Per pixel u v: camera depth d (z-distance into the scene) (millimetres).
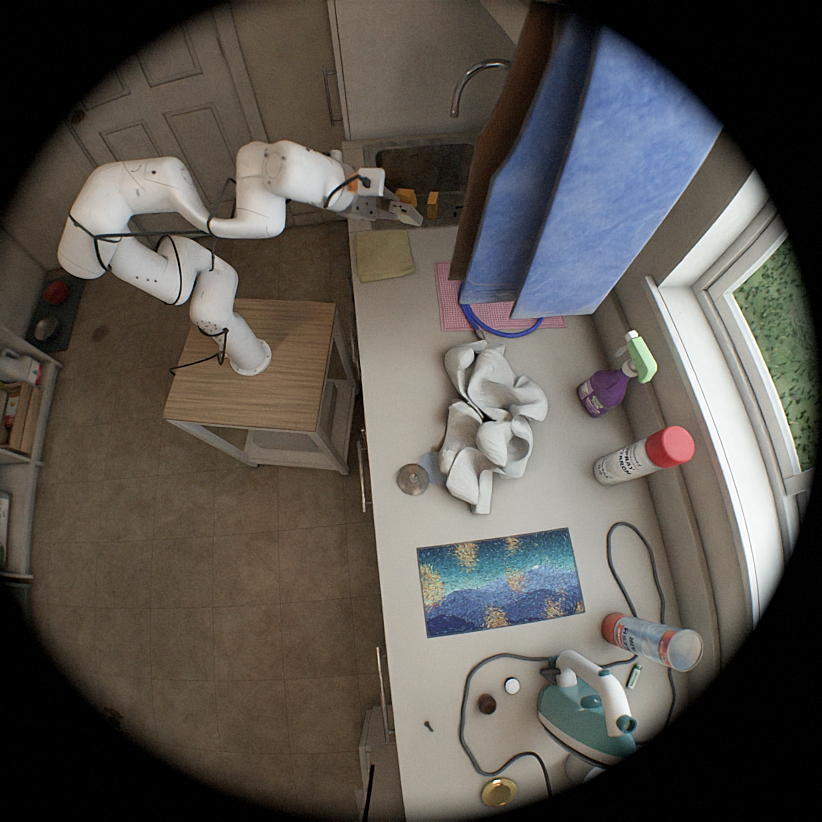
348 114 1161
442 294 987
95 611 1515
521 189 467
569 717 533
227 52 1340
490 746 620
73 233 510
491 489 791
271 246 2255
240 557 1605
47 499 1710
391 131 1234
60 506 1697
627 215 463
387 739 702
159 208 550
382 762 938
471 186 526
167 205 543
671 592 706
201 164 1846
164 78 1403
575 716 523
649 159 381
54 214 1899
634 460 658
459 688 663
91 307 2145
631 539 751
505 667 673
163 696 1386
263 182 524
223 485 1726
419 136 1246
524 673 667
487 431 760
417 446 841
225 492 1713
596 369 898
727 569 582
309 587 1555
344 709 1375
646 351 655
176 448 1798
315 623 1502
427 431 853
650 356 652
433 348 932
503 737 625
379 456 835
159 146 1703
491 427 765
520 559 746
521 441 832
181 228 2215
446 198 1396
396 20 903
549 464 817
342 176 541
